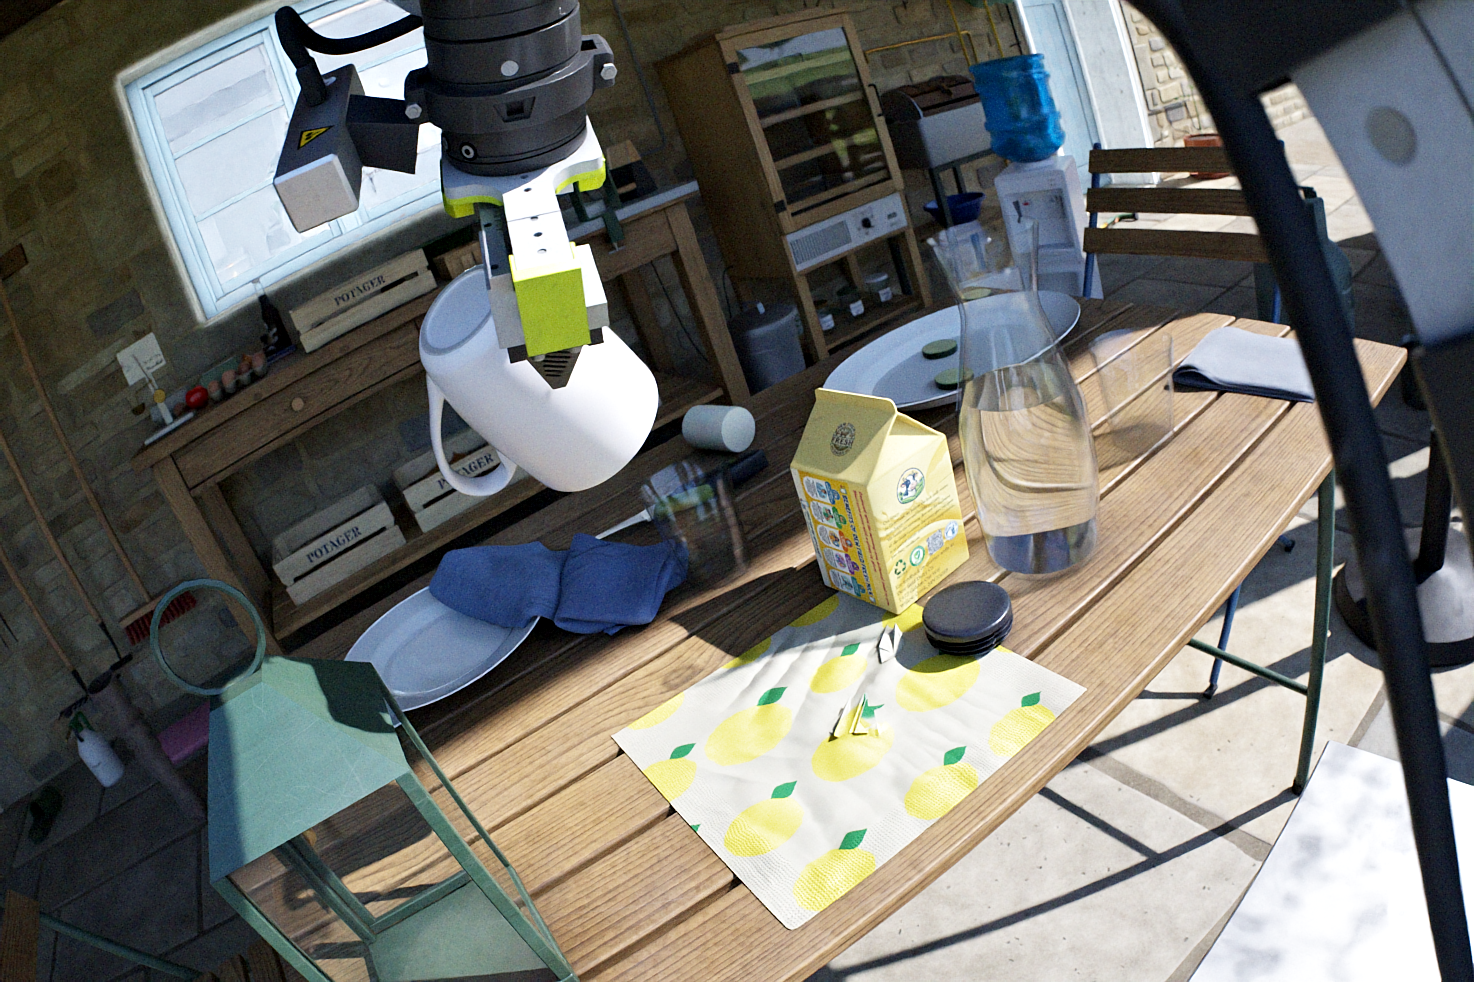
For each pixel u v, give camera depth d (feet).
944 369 3.120
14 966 1.756
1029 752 1.461
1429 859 0.261
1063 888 3.546
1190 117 14.983
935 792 1.457
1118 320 3.077
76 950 4.752
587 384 1.246
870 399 1.855
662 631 2.219
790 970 1.219
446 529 8.015
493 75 0.830
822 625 2.019
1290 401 2.159
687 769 1.723
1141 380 2.579
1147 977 2.938
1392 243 0.226
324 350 6.647
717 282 10.744
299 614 7.413
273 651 7.108
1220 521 1.821
